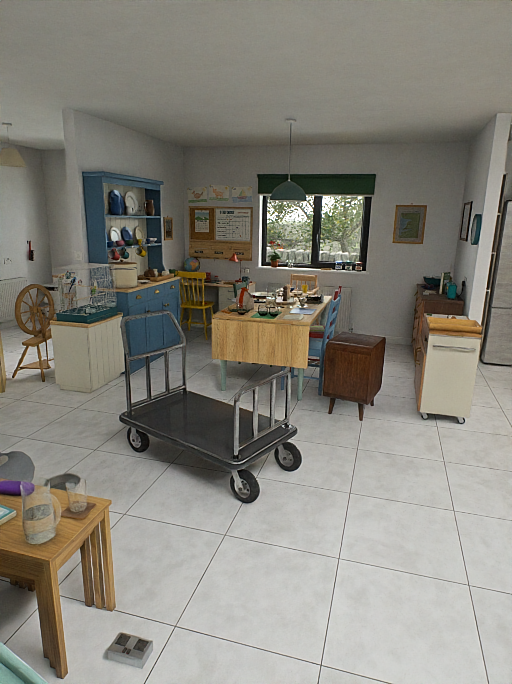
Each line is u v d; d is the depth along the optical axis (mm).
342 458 3304
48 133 5688
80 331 4228
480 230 4386
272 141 5908
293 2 2096
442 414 3889
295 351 4129
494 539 2494
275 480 3009
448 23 2281
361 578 2202
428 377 3845
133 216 5084
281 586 2143
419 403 3919
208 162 6521
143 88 3574
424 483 3012
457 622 1971
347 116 4383
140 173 5557
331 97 3714
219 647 1832
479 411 4181
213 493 2852
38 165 7150
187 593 2091
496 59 2768
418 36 2450
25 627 1901
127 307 4749
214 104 4032
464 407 3826
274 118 4543
